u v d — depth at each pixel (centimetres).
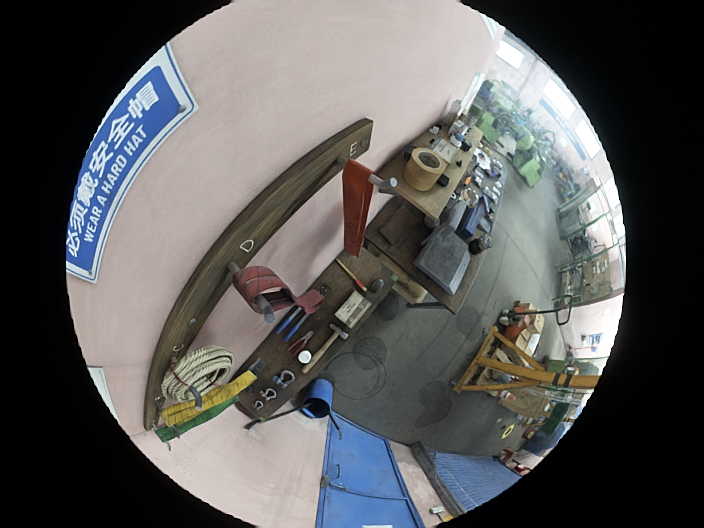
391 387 154.4
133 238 7.7
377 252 168.1
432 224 107.4
